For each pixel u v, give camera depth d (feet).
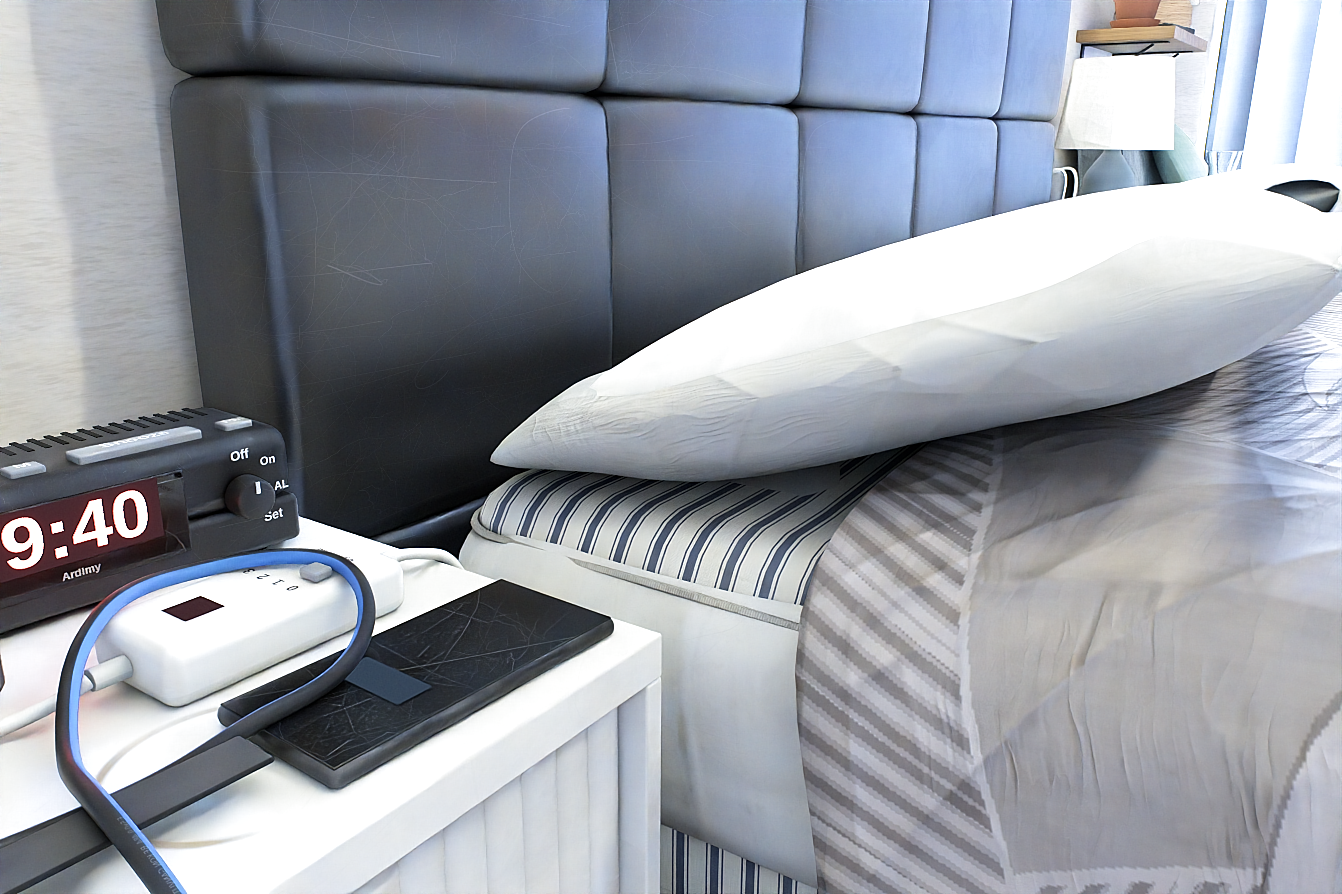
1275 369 2.498
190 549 1.702
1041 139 5.927
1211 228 1.497
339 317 2.137
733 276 3.379
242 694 1.311
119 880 1.027
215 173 2.031
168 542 1.670
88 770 1.204
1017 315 1.523
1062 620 1.447
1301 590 1.337
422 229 2.275
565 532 2.053
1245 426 2.044
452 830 1.299
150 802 1.076
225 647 1.360
